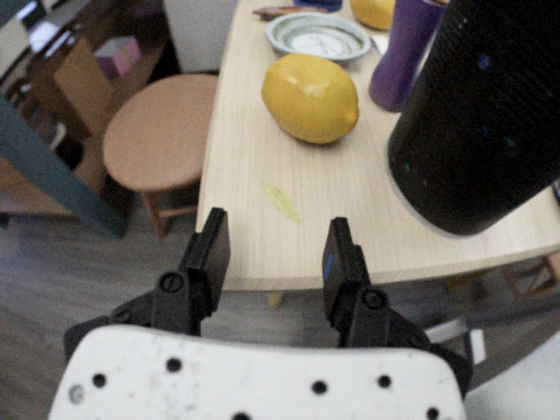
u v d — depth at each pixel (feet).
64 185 1.442
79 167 2.005
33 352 1.676
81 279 2.073
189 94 1.708
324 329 1.958
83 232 2.284
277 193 0.513
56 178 1.353
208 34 2.587
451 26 0.249
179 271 0.293
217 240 0.343
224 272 0.401
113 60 2.345
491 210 0.352
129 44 2.457
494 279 2.072
